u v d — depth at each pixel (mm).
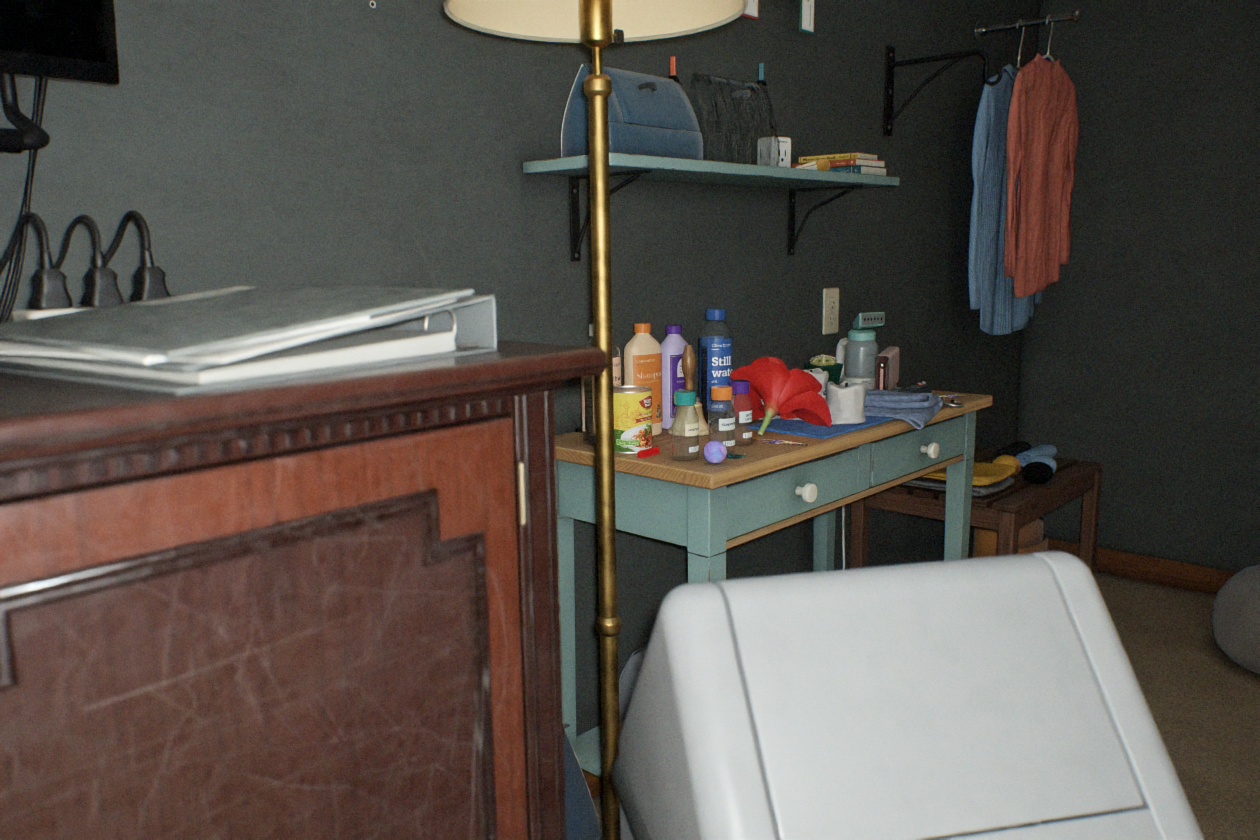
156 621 568
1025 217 2751
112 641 551
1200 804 1930
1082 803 662
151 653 568
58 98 1161
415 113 1519
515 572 768
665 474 1515
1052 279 2957
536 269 1734
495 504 746
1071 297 3241
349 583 659
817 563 2467
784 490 1649
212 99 1292
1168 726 2241
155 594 566
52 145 1162
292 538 622
